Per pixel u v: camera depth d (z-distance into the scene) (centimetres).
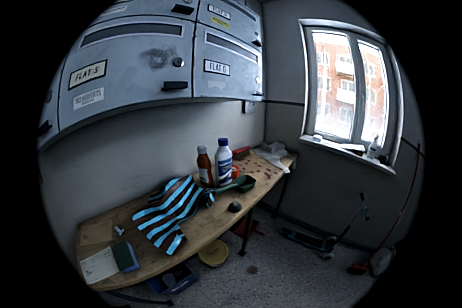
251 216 56.7
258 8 47.0
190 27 16.1
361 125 51.5
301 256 71.4
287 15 41.5
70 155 14.4
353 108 55.2
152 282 33.7
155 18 9.1
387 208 29.3
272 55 73.6
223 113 66.5
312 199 90.2
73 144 15.2
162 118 42.9
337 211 72.5
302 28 48.2
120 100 14.1
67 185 12.8
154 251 22.4
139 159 40.0
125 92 14.3
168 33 14.0
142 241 24.2
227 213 39.3
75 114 6.9
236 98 37.7
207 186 53.4
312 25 39.3
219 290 50.3
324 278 40.6
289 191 106.5
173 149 51.1
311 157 83.2
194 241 28.3
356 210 57.4
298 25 43.1
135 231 26.6
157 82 18.3
